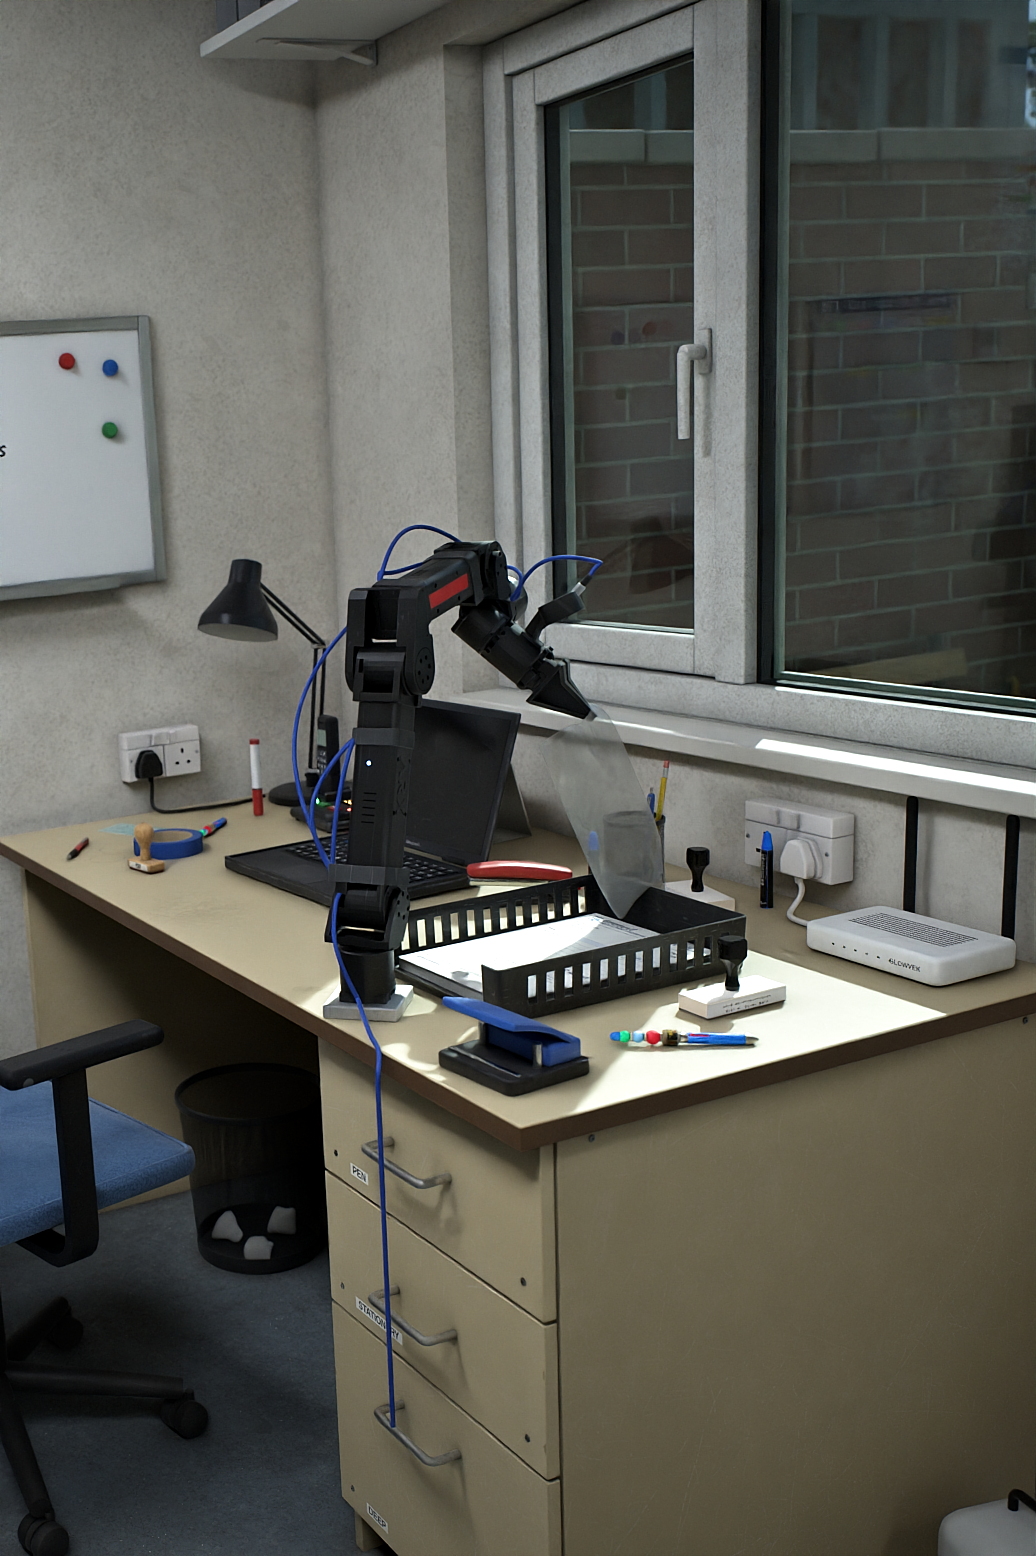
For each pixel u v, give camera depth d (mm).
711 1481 1695
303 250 2965
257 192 2912
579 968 1788
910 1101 1713
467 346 2668
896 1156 1719
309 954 2070
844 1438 1761
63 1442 2335
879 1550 1814
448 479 2722
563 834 2582
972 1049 1736
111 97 2783
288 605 3074
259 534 3026
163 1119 3058
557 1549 1631
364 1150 1770
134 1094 3026
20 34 2707
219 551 3001
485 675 2789
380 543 2944
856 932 1874
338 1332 1984
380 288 2822
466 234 2633
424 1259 1766
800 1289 1698
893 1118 1708
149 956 2990
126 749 2955
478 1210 1651
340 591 3098
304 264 2970
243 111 2877
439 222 2639
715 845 2272
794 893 2149
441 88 2581
